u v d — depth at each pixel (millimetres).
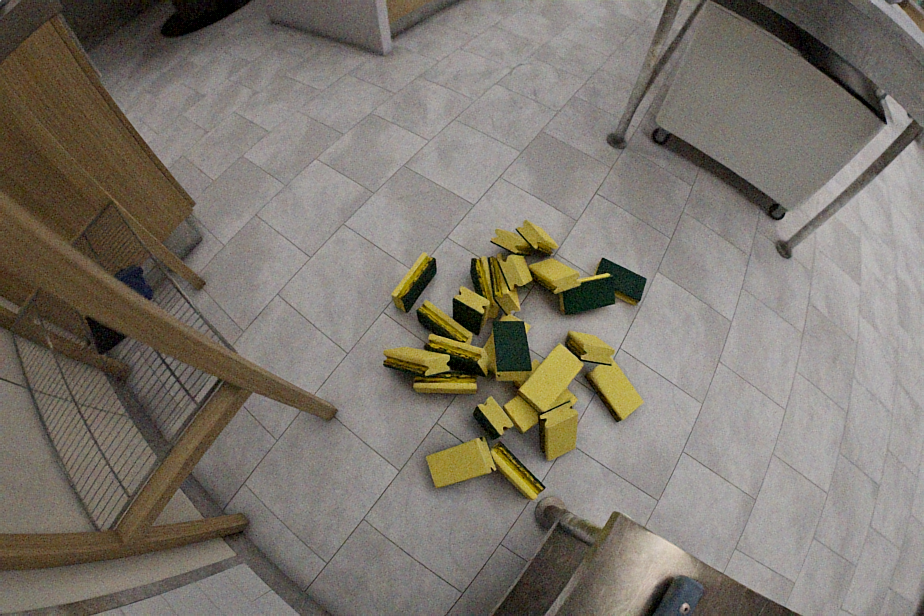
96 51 1982
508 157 1277
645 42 1682
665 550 408
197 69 1624
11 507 270
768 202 1227
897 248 1163
